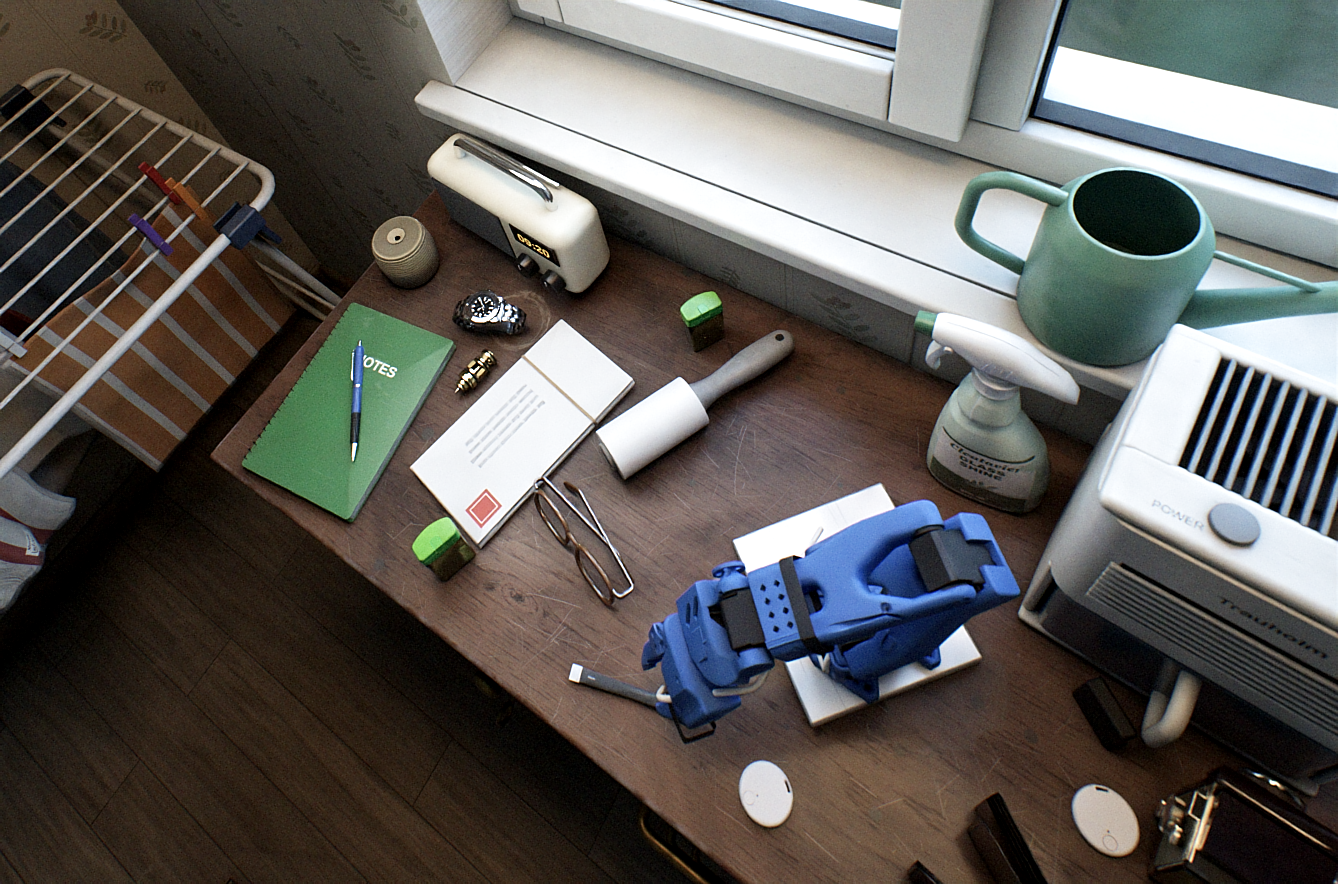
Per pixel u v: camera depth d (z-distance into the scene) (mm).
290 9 1176
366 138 1371
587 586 850
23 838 1631
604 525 879
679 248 1049
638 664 803
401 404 992
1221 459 599
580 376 965
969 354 671
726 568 646
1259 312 647
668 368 964
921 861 691
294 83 1371
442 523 839
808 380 925
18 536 1182
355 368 1019
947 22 723
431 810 1520
